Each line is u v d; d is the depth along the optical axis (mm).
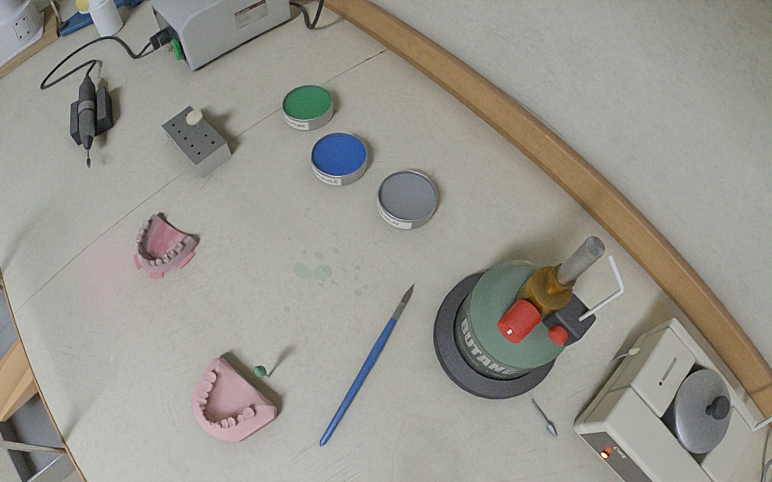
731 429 283
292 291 411
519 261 341
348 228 442
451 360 372
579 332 266
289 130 496
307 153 482
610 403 314
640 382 308
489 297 317
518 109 459
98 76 546
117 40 579
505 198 465
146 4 632
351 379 377
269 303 405
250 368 376
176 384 364
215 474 330
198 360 376
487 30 429
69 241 423
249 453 342
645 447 283
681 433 280
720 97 258
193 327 390
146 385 361
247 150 482
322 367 380
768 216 269
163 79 537
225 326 392
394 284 418
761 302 315
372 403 368
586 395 372
